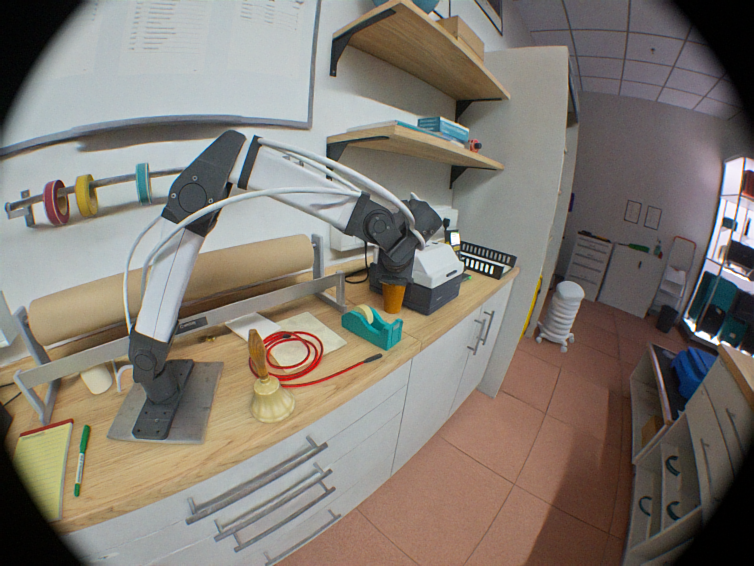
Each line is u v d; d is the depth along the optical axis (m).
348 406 0.496
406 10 0.425
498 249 1.254
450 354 0.843
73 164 0.272
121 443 0.238
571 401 1.377
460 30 0.644
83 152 0.281
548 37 1.614
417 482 0.980
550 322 1.996
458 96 1.048
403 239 0.399
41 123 0.173
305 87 0.597
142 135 0.371
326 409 0.414
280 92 0.556
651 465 0.667
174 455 0.258
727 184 1.273
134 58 0.270
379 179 0.946
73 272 0.333
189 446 0.280
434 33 0.523
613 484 0.759
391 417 0.674
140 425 0.266
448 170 1.265
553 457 1.017
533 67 0.817
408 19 0.466
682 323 2.074
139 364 0.271
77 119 0.237
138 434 0.251
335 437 0.502
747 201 0.938
